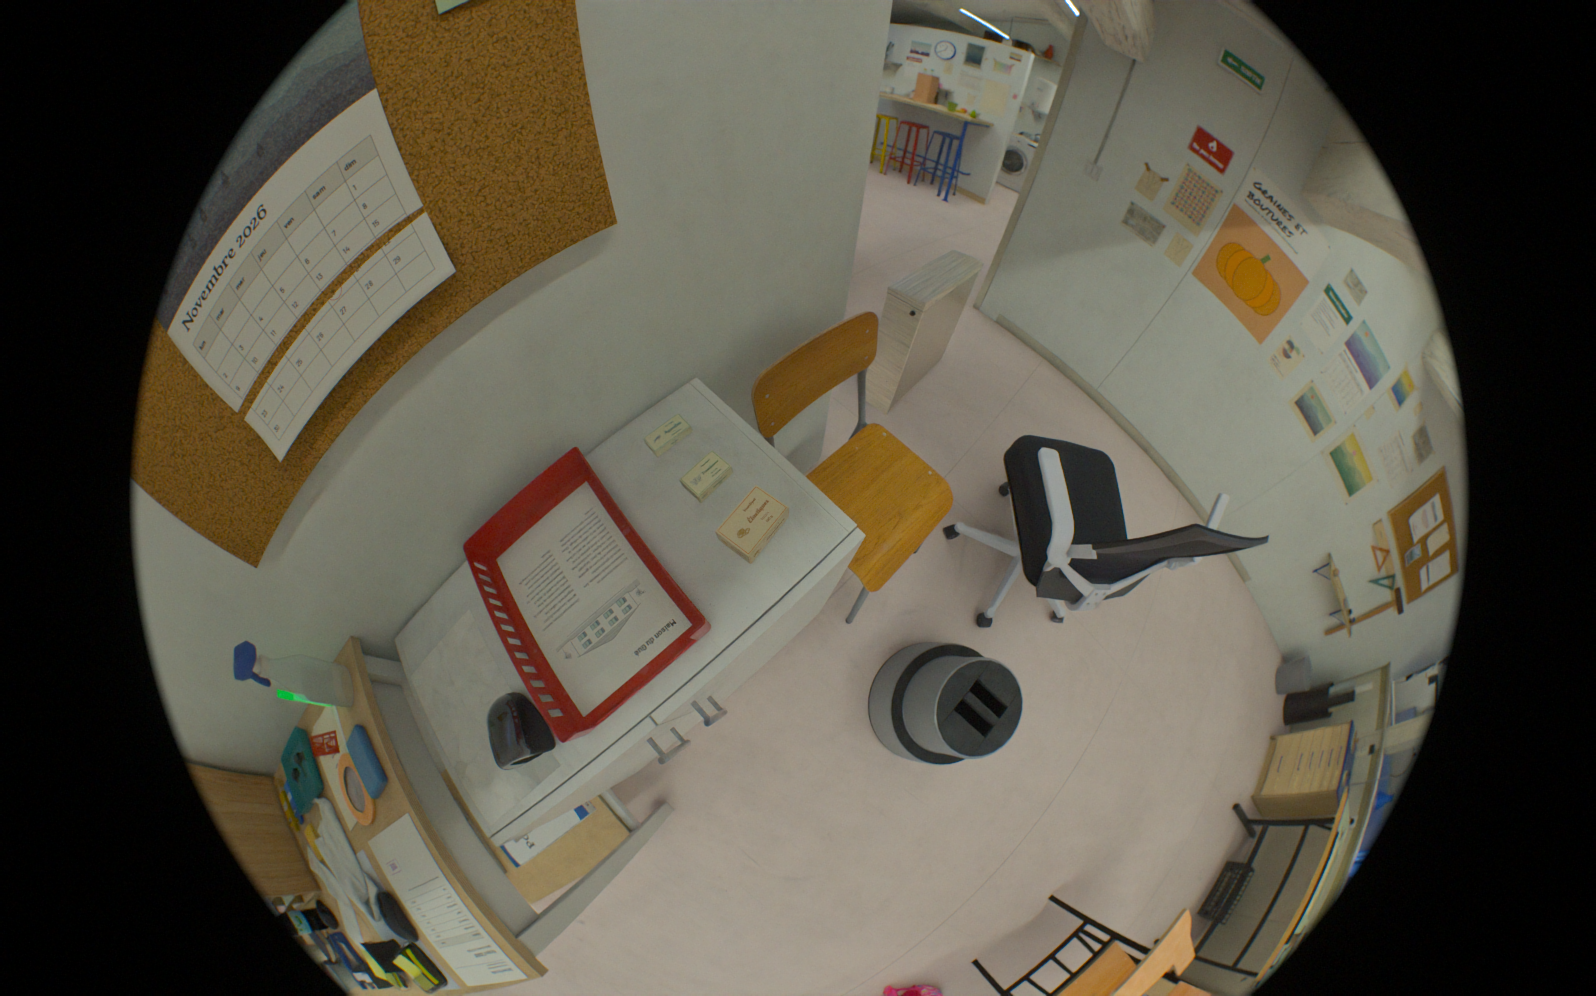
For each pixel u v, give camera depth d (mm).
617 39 162
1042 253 1526
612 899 737
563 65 148
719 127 335
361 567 311
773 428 797
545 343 407
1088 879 736
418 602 444
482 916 166
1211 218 664
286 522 169
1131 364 1501
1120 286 1293
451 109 109
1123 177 894
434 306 240
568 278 368
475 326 310
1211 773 844
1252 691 1006
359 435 243
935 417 1676
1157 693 1104
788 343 827
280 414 120
